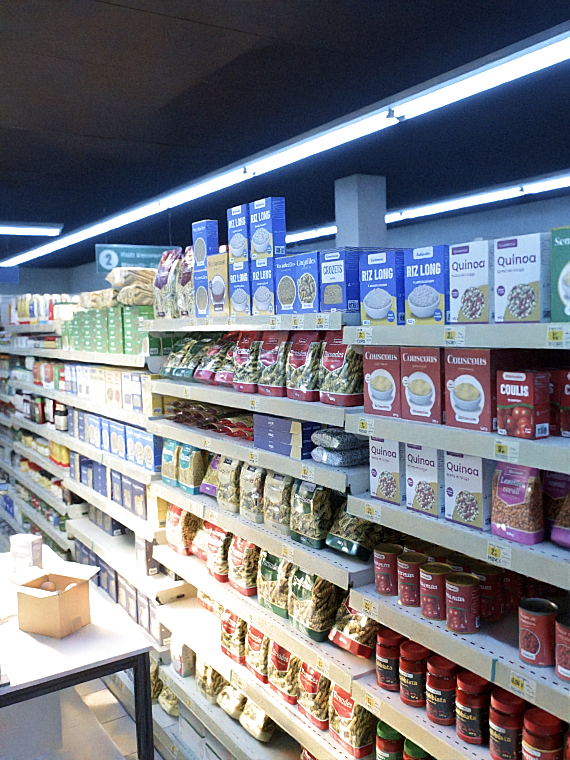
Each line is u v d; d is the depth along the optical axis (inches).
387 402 66.92
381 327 64.58
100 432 139.48
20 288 548.12
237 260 88.42
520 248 52.72
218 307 93.52
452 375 59.27
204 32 111.48
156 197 251.23
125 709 135.21
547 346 49.59
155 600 120.71
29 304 182.42
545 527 57.65
